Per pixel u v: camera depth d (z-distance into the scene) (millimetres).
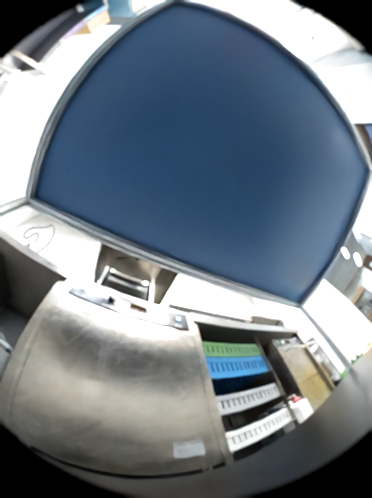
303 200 612
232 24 198
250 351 835
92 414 185
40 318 360
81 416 160
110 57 256
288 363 775
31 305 637
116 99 356
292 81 363
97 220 518
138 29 192
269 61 317
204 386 431
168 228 574
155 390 353
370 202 1278
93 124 379
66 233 1885
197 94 391
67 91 266
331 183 597
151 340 540
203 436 228
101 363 352
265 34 205
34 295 613
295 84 369
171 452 152
